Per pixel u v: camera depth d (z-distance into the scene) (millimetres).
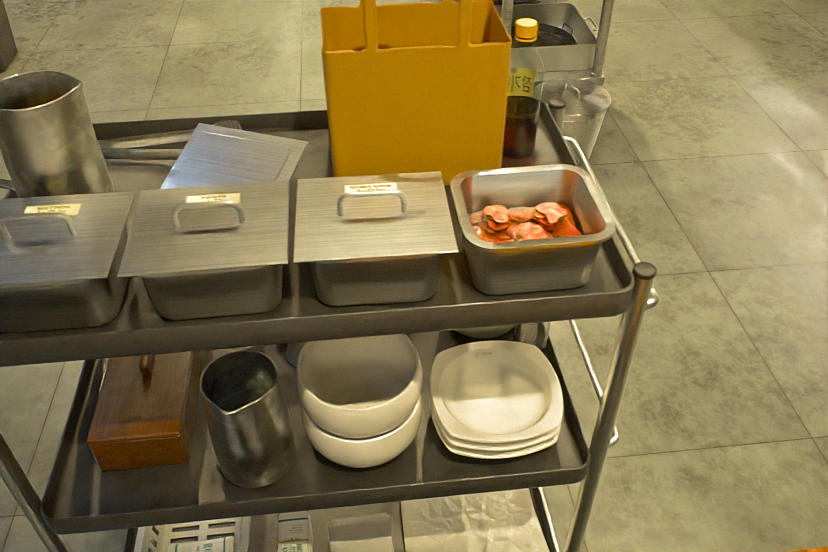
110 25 3577
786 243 2290
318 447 1034
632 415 1796
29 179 883
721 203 2450
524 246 784
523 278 833
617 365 926
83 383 1167
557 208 878
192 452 1088
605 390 968
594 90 2560
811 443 1732
